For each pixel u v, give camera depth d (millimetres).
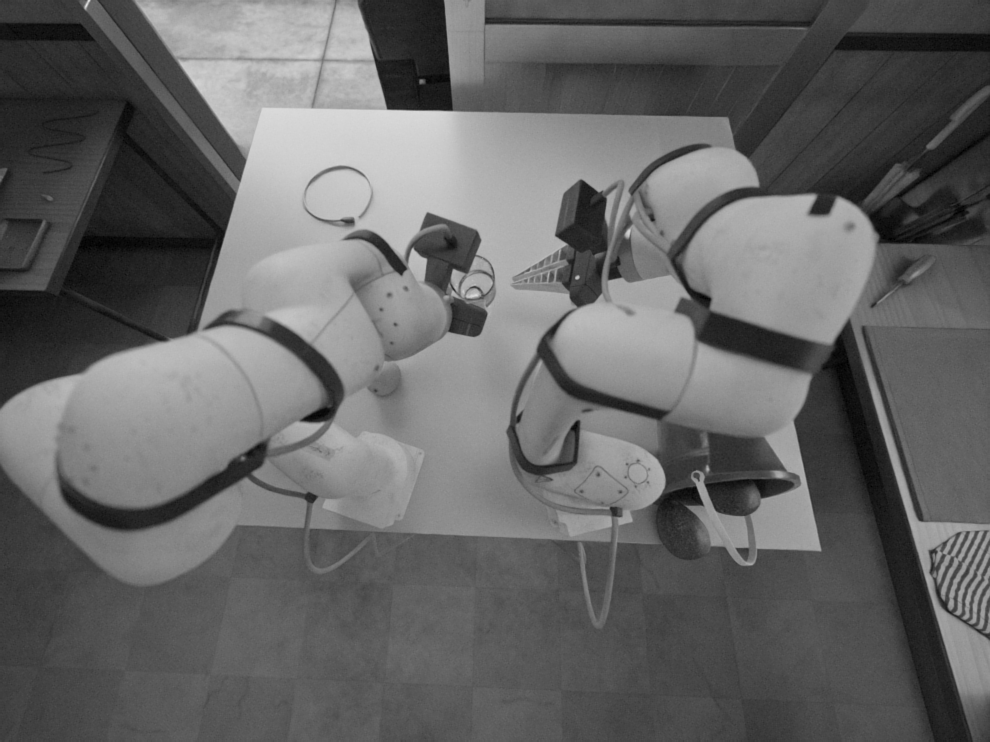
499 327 766
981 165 1137
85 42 970
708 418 254
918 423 794
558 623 1317
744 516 618
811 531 645
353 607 1338
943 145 1164
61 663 1296
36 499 225
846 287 211
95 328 1680
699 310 249
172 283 1745
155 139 1239
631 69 954
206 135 1221
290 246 830
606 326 251
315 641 1308
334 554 1391
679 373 242
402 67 1683
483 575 1365
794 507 657
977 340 849
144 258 1788
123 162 1333
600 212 440
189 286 1740
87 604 1349
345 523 656
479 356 747
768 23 850
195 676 1280
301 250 288
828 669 1269
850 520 1409
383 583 1360
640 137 915
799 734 1216
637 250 442
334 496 431
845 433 1506
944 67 958
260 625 1324
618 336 247
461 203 861
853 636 1297
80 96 1108
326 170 890
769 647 1289
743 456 517
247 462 235
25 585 1370
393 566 1377
